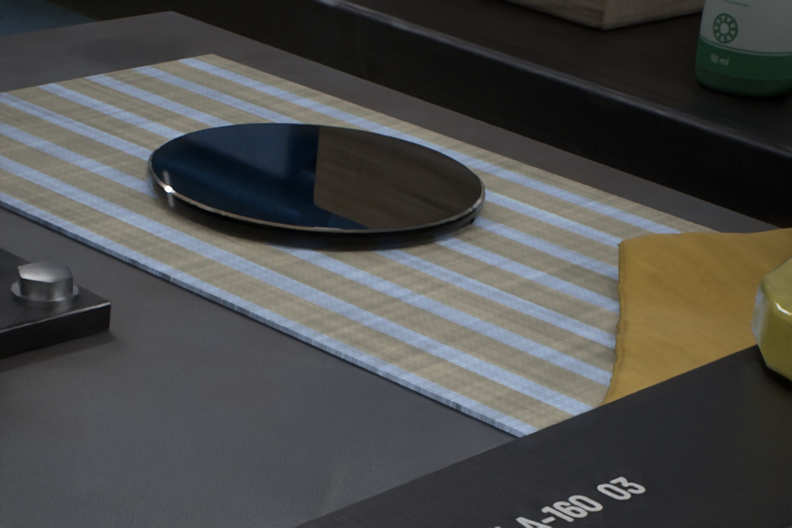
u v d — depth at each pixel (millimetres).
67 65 768
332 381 540
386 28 869
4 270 566
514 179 689
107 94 734
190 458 495
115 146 685
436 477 283
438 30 854
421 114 751
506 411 528
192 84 753
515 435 520
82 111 715
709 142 773
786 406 313
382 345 558
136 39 805
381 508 273
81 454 492
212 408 520
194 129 707
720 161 772
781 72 798
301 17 901
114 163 670
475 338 568
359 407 528
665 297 597
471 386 540
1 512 464
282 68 787
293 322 567
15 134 687
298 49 906
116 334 555
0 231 614
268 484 486
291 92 754
